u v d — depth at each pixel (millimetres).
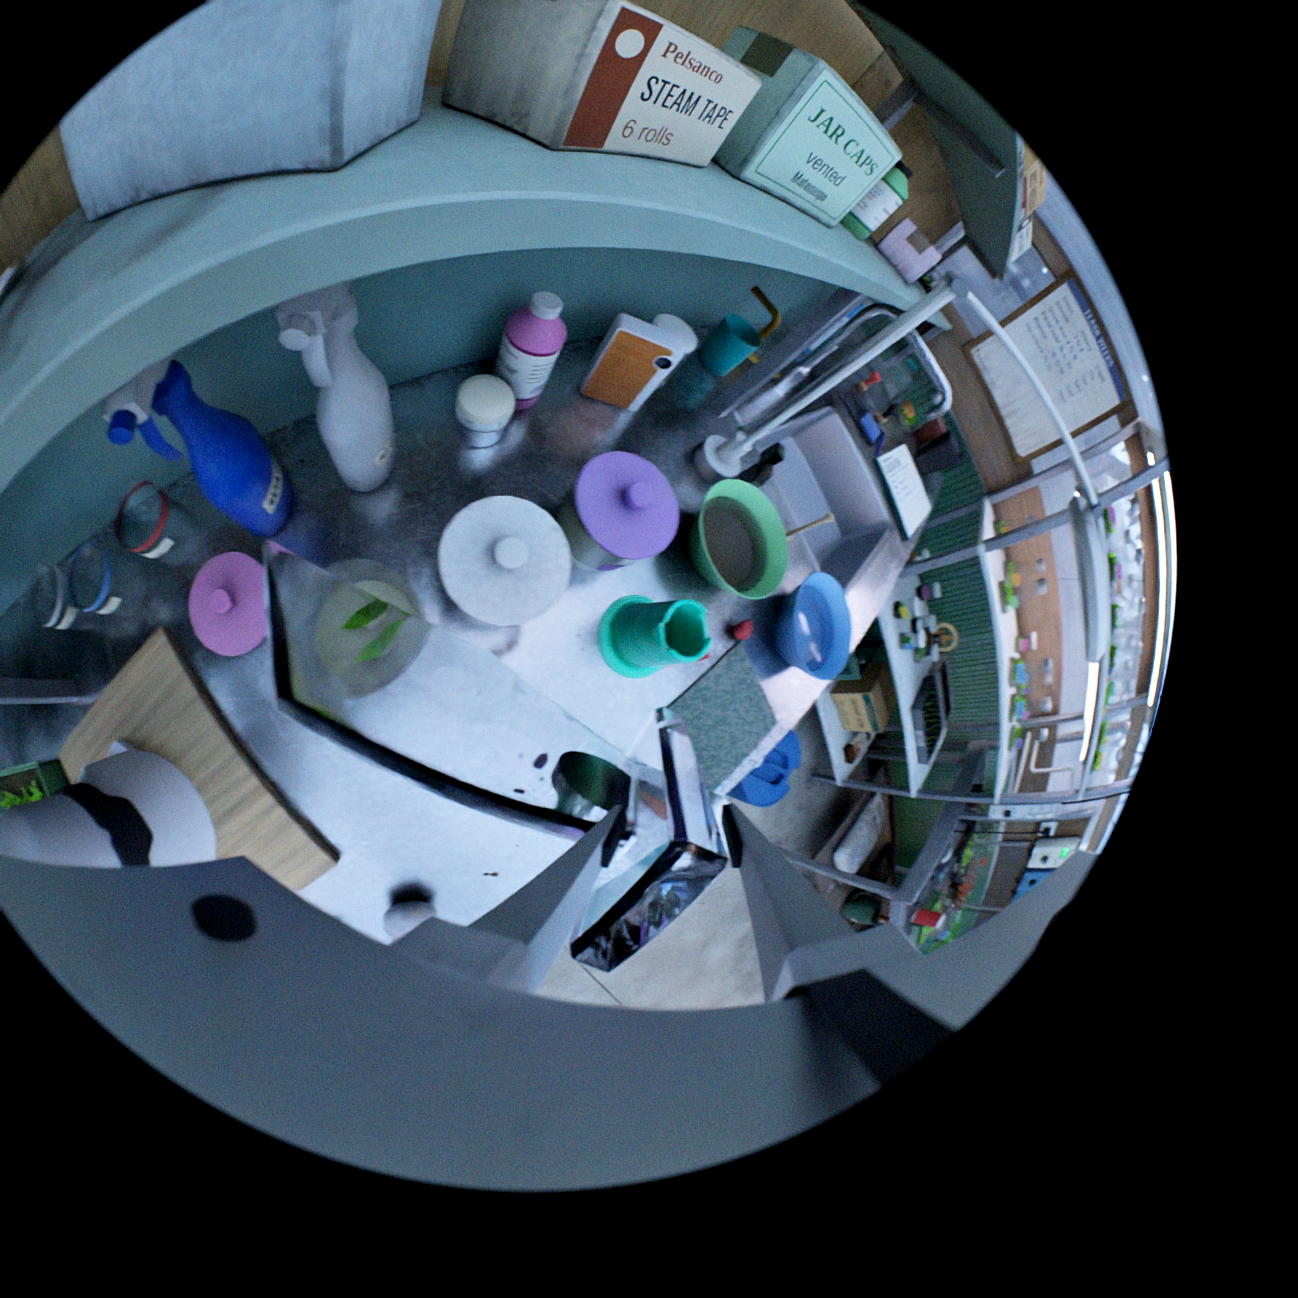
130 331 52
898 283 279
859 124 77
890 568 593
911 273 316
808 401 319
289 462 364
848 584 536
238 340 233
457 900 294
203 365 228
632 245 120
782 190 163
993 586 536
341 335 202
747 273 457
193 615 291
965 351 593
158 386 144
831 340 466
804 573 507
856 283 203
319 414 269
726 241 130
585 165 100
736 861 59
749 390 457
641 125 95
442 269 285
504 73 73
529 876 318
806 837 1331
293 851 256
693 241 126
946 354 672
